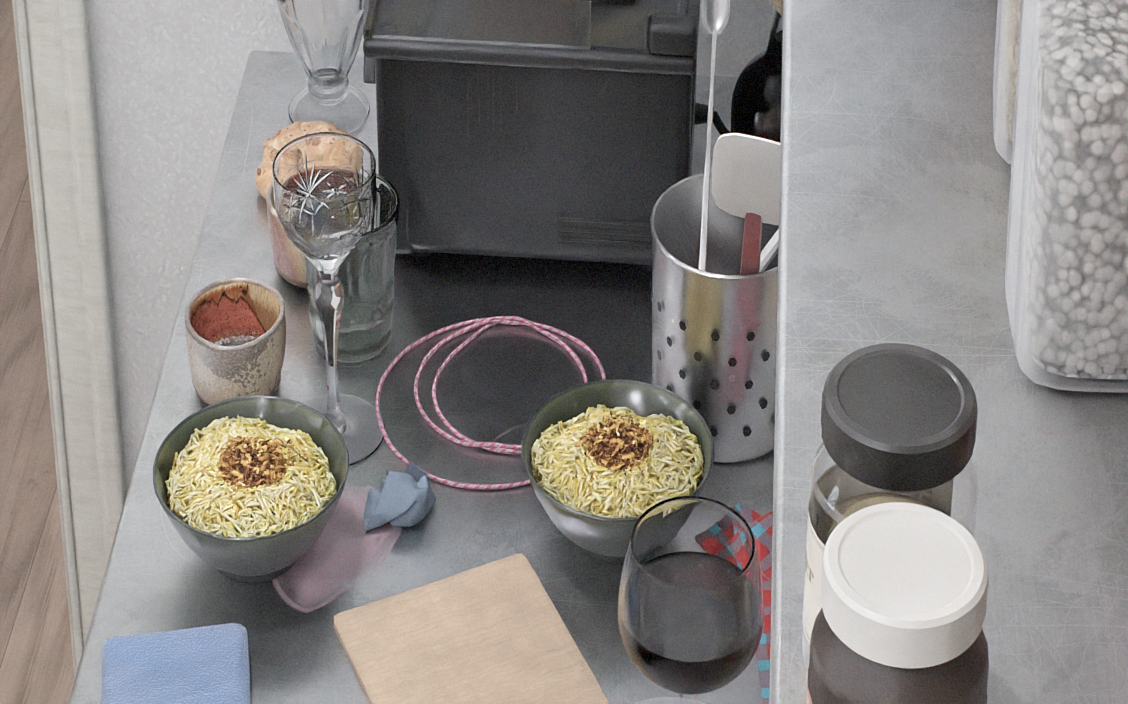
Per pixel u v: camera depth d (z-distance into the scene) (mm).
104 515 2827
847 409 1087
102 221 2678
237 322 2181
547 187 2238
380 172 2247
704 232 2116
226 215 2336
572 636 1969
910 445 1070
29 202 4081
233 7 2578
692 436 2037
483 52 2154
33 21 2591
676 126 2205
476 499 2076
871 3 1526
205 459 2017
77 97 2614
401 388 2171
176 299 2723
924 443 1071
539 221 2253
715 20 2139
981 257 1357
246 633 1943
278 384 2155
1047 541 1207
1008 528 1213
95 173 2650
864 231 1372
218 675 1905
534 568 2021
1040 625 1169
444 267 2286
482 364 2193
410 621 1973
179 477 2007
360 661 1943
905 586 1014
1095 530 1212
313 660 1951
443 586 1999
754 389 2077
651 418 2063
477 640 1959
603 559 2024
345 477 1993
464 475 2095
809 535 1117
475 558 2028
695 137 2425
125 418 2790
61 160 2652
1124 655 1156
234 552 1956
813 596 1121
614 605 1993
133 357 2757
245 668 1915
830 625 1022
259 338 2113
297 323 2230
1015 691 1140
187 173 2660
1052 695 1139
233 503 1974
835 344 1306
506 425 2139
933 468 1075
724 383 2071
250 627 1974
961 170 1410
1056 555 1200
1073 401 1277
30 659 3391
